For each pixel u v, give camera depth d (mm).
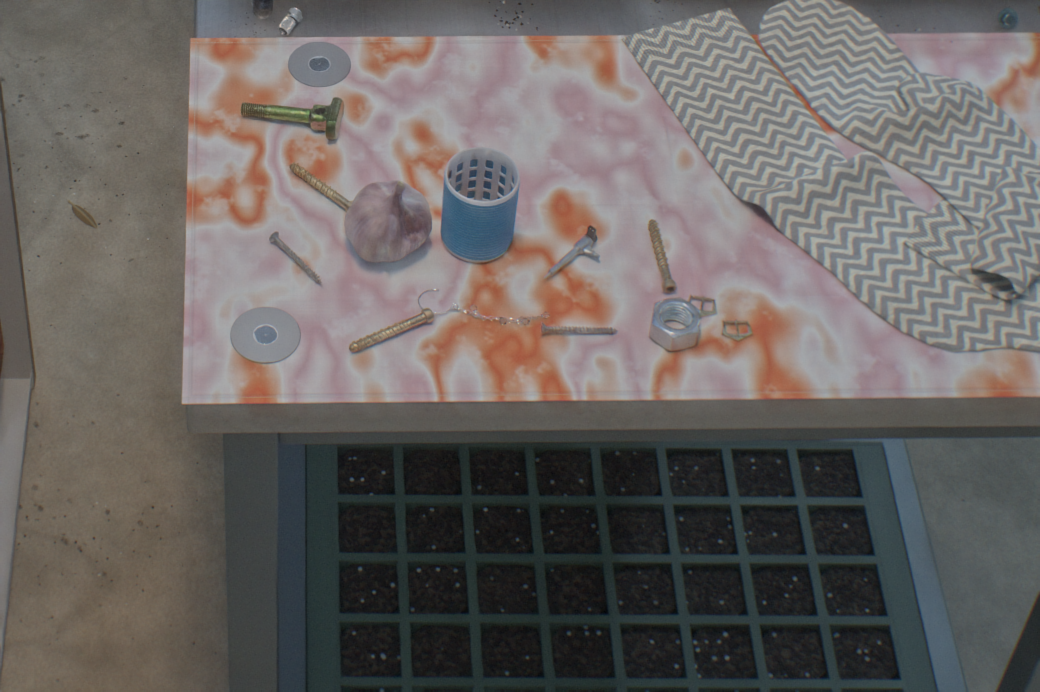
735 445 2060
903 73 1596
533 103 1577
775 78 1592
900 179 1528
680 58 1606
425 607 1943
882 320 1442
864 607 1946
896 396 1400
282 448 2128
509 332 1434
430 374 1410
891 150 1542
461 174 1478
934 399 1405
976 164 1534
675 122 1565
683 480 2037
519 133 1556
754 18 1641
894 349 1426
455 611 1941
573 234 1492
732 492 2024
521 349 1424
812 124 1561
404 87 1587
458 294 1455
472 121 1564
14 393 2422
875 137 1545
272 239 1480
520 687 1888
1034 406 1412
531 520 2002
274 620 1613
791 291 1459
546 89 1586
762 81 1590
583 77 1595
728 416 1414
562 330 1429
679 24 1631
